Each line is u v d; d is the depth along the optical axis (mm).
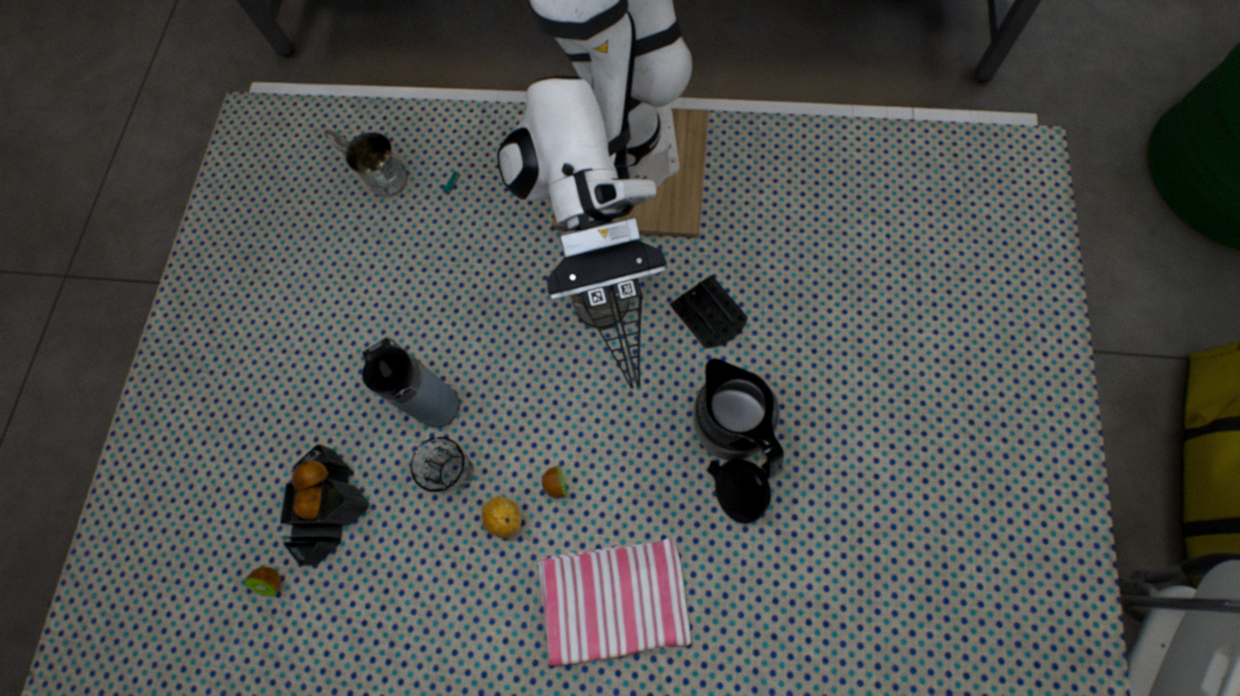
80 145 2462
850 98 2296
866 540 1114
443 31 2513
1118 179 2131
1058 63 2286
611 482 1174
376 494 1195
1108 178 2134
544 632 1103
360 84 2460
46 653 1144
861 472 1150
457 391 1247
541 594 1122
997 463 1139
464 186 1388
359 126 1456
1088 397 1164
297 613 1138
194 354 1308
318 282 1340
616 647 1071
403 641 1113
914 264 1265
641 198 802
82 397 2134
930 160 1334
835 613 1082
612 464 1184
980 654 1048
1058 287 1232
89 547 1199
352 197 1399
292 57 2524
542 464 1192
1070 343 1197
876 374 1203
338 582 1150
